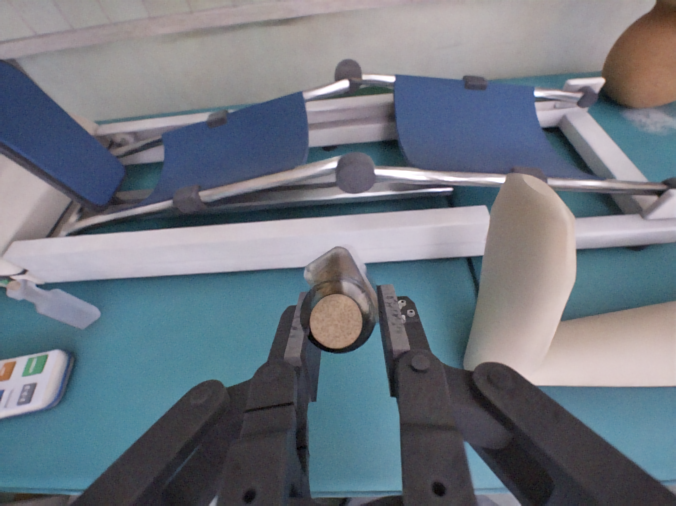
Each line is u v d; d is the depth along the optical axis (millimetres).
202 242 345
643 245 370
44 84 776
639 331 257
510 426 61
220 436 73
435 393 68
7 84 338
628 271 366
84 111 847
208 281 416
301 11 630
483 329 246
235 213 487
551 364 260
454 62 759
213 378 339
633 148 489
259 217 476
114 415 325
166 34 689
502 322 216
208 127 460
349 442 292
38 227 413
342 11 661
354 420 302
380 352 339
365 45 722
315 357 101
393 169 305
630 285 355
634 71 487
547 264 160
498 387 67
